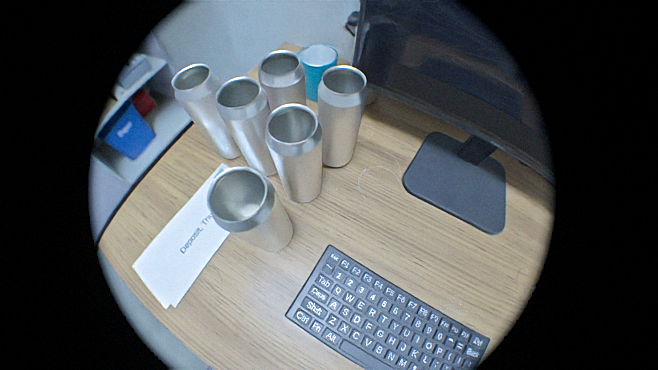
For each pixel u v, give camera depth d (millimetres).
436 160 386
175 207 354
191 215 344
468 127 293
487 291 299
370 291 288
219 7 560
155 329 857
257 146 292
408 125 436
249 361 261
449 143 404
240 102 290
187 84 286
